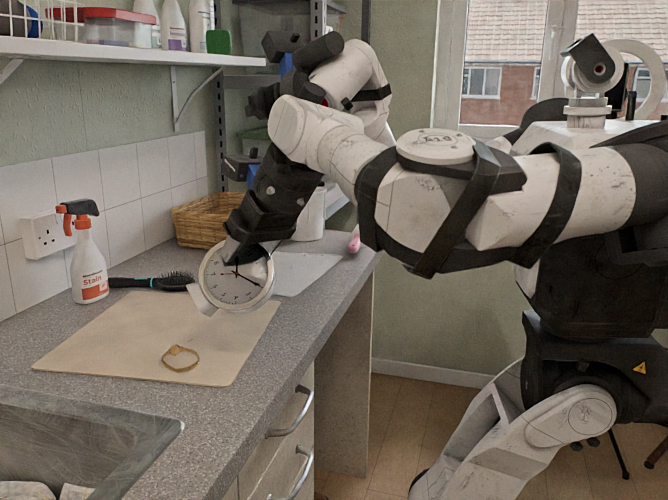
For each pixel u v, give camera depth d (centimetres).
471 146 52.2
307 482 123.4
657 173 55.7
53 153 119.8
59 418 80.5
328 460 200.7
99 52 95.9
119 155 140.2
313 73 86.0
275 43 94.9
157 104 154.9
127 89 141.8
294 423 97.1
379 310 260.8
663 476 201.2
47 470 83.4
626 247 63.7
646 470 204.2
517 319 243.5
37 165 115.2
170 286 125.1
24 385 87.8
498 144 100.7
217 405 83.1
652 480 199.2
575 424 85.9
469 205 51.1
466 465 94.2
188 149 171.7
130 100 143.3
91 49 94.0
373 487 194.1
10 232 110.2
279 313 115.4
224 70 190.6
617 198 54.4
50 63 116.8
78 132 126.5
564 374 88.4
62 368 92.3
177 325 108.6
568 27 217.2
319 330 108.0
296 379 95.4
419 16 220.4
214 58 134.5
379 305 260.1
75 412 80.5
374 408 240.3
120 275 136.0
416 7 219.8
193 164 175.4
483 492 95.4
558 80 223.4
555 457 210.6
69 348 99.0
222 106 180.9
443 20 228.9
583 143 71.1
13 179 109.7
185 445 74.1
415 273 55.5
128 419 79.1
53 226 116.7
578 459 209.7
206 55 130.7
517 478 94.0
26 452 83.9
